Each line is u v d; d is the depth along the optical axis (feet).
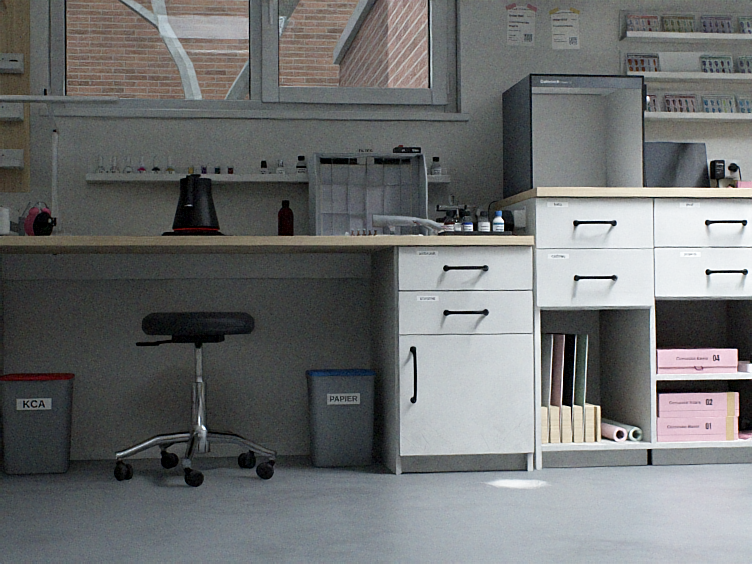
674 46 15.980
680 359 14.048
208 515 10.869
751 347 15.205
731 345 15.778
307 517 10.729
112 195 15.040
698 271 13.928
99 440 14.969
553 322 15.607
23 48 14.899
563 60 15.789
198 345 13.405
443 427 13.410
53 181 14.803
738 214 14.000
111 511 11.120
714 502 11.378
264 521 10.545
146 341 15.061
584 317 15.659
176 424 15.089
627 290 13.819
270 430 15.232
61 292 14.943
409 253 13.397
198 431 13.309
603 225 13.797
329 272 15.195
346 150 15.414
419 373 13.387
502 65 15.687
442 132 15.573
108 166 15.000
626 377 14.693
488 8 15.677
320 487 12.498
